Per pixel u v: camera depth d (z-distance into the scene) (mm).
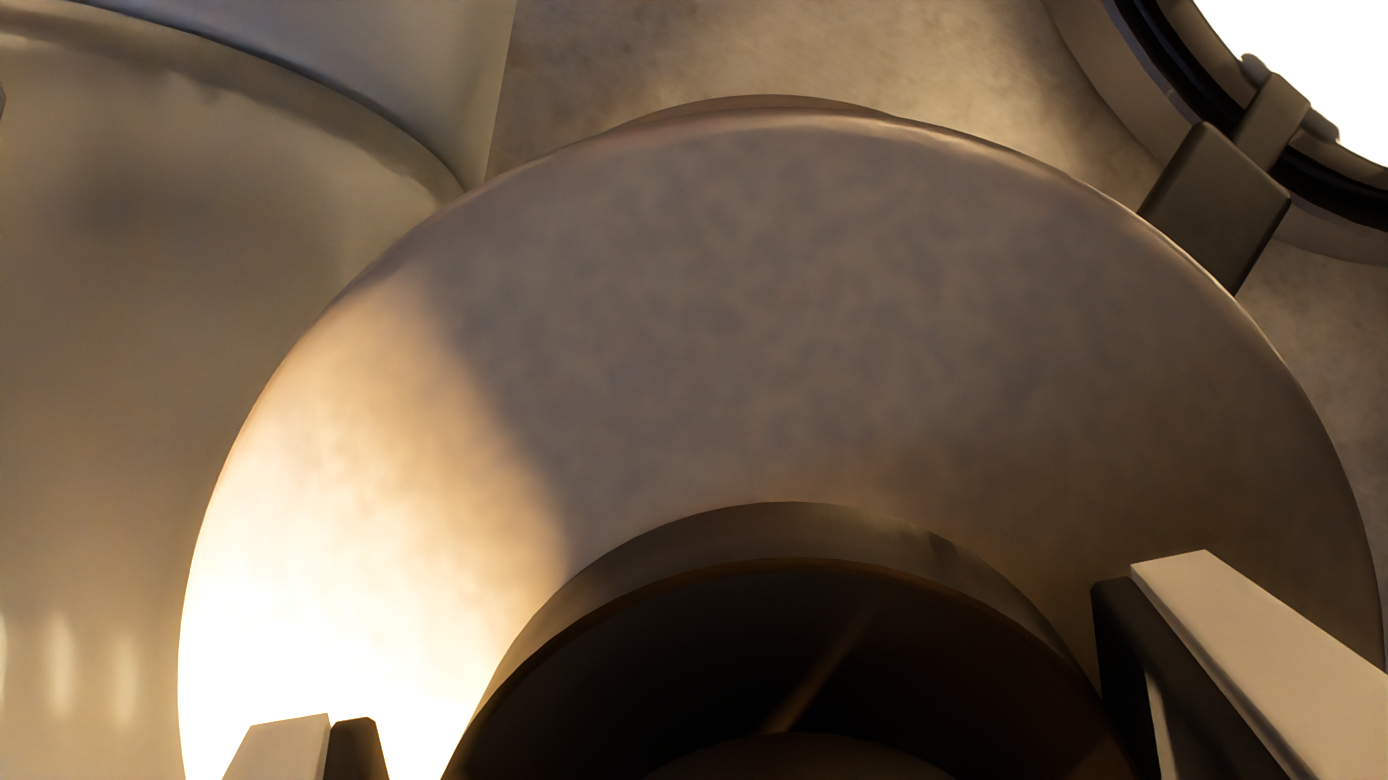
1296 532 119
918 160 119
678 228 117
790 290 114
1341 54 429
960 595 91
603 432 111
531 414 113
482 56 315
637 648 91
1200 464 116
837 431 110
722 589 91
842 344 113
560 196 120
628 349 113
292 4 276
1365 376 491
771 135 120
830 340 113
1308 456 121
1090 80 475
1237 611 92
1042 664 91
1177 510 114
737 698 91
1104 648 99
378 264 122
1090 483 112
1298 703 82
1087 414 114
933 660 91
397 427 117
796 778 78
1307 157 468
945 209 118
